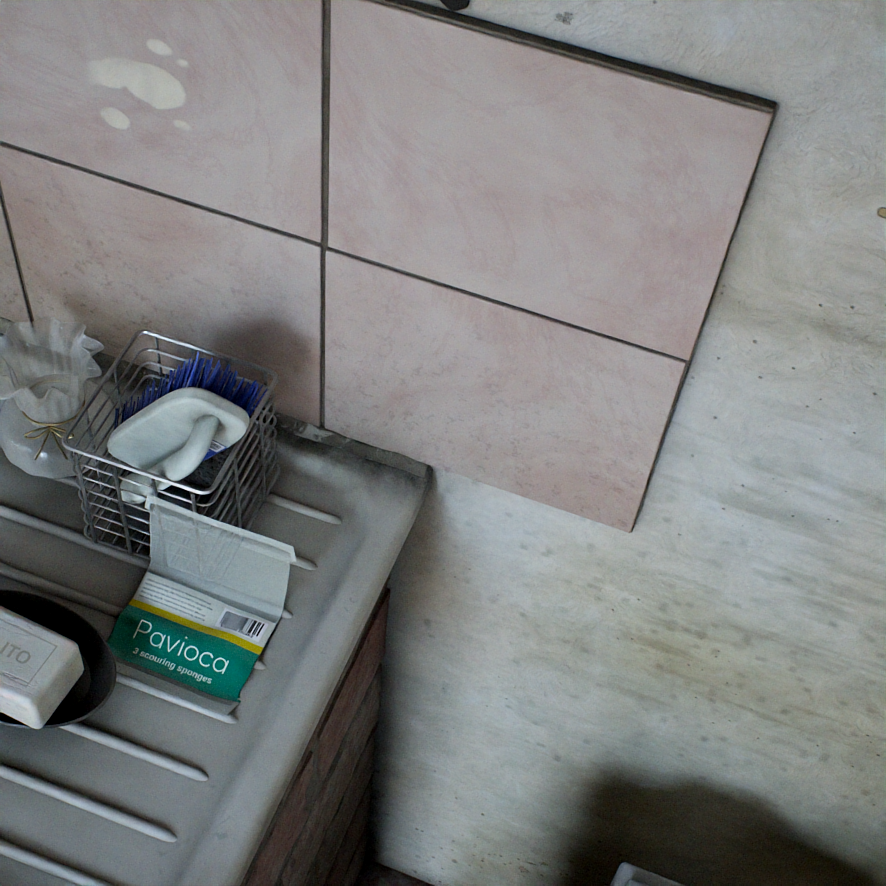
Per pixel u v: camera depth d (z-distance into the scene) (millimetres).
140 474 997
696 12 725
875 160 752
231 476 1060
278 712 969
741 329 879
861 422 903
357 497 1093
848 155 756
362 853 1746
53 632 938
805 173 775
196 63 864
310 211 925
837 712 1164
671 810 1406
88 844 915
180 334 1083
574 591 1173
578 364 942
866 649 1084
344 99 842
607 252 857
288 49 828
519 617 1236
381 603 1264
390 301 964
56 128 956
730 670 1176
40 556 1050
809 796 1285
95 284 1074
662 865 1510
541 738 1393
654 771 1358
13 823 921
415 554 1220
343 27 801
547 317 923
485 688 1358
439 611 1279
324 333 1022
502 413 1011
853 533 987
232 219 961
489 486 1104
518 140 816
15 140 981
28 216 1041
